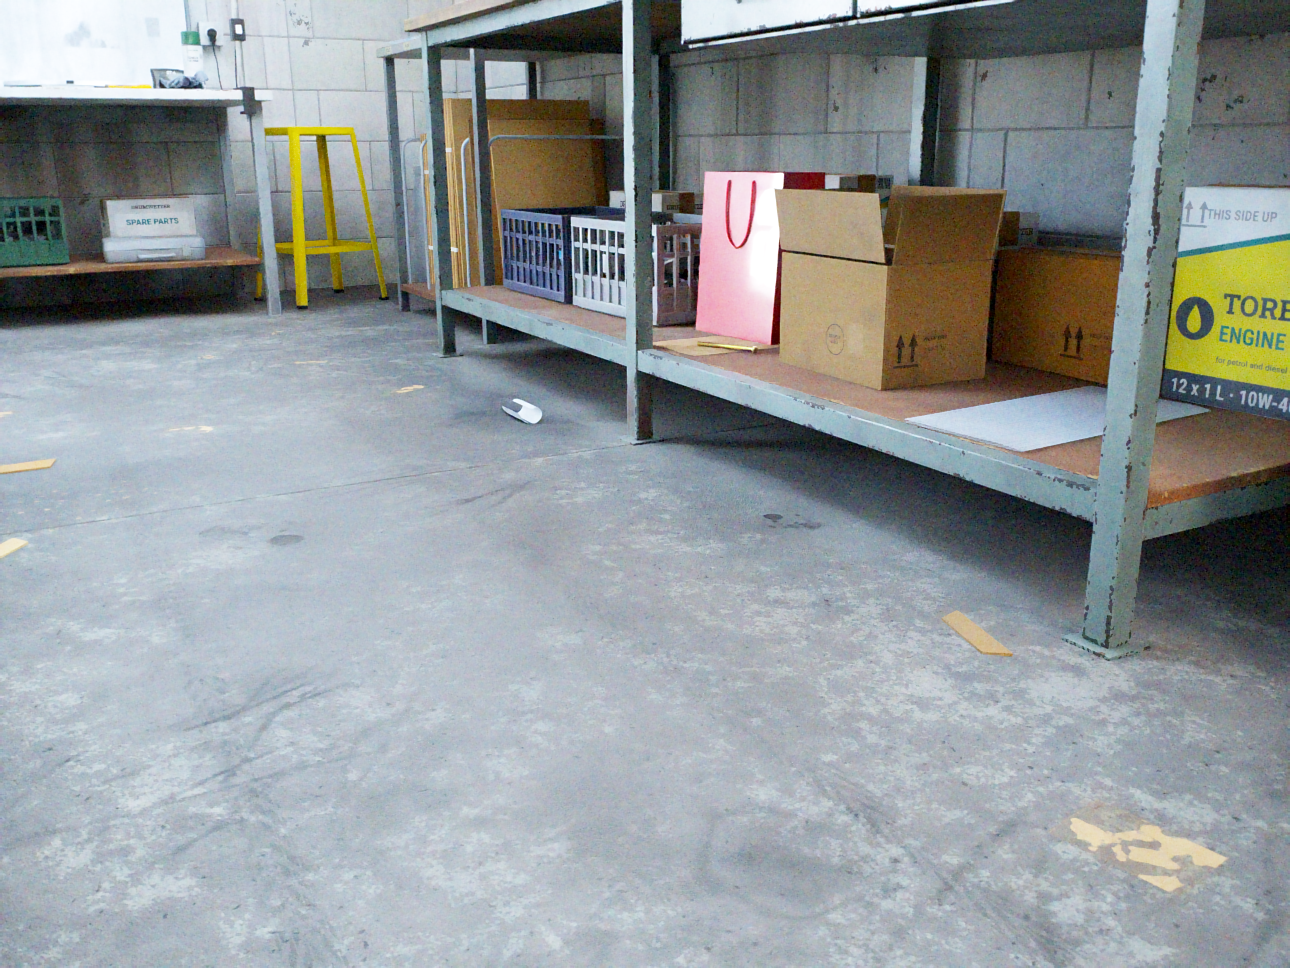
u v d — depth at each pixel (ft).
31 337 12.060
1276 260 5.340
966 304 6.275
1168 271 4.061
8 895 3.029
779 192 6.633
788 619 4.755
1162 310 4.094
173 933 2.878
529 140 11.755
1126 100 6.888
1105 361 6.244
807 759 3.671
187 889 3.048
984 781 3.537
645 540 5.720
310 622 4.759
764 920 2.910
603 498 6.407
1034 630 4.631
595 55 12.639
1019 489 4.706
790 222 6.625
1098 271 6.204
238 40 12.639
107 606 4.941
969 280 6.244
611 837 3.264
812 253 6.900
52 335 12.181
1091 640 4.470
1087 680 4.197
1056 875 3.081
